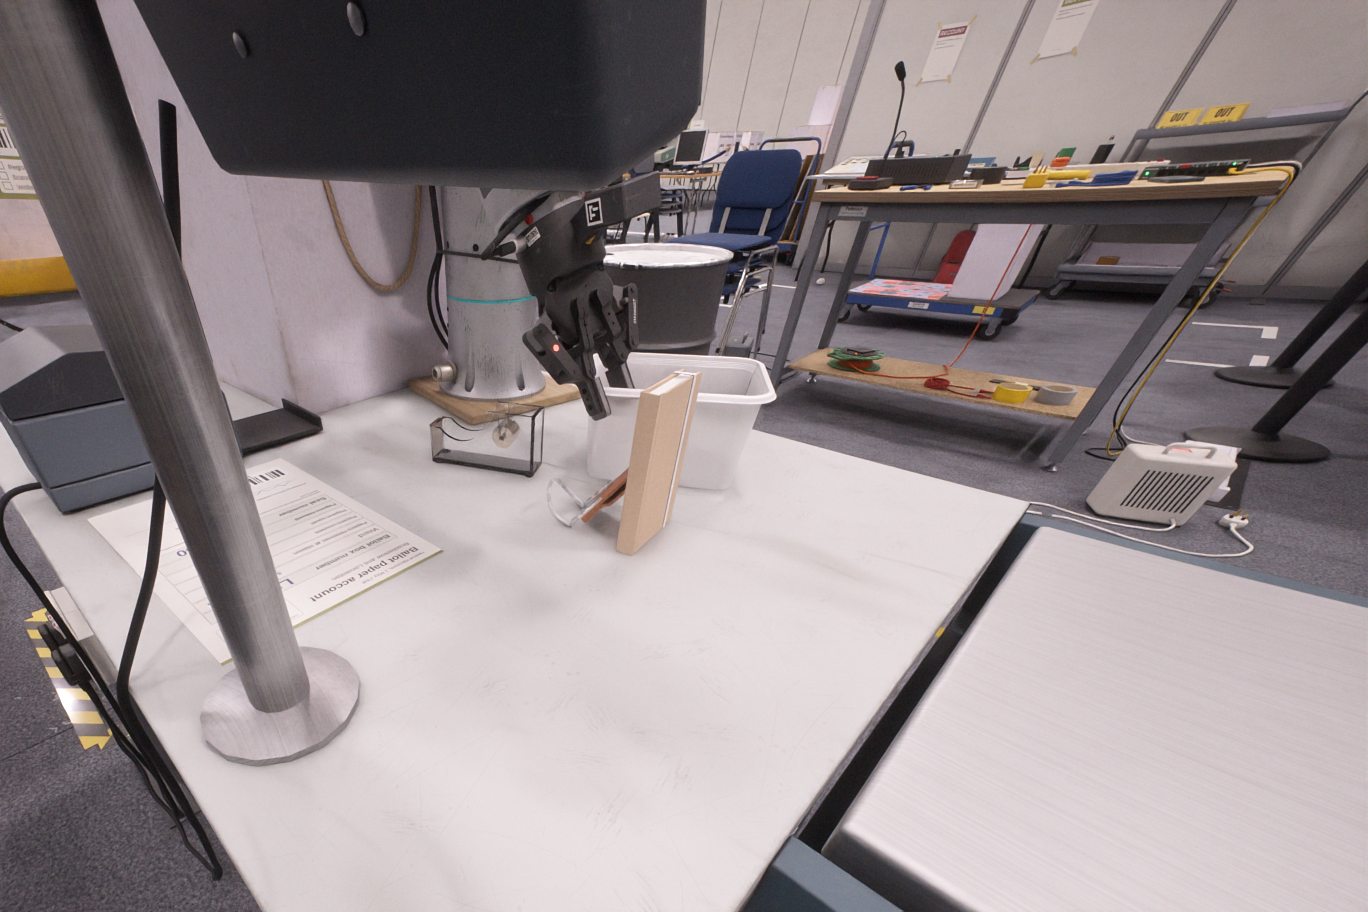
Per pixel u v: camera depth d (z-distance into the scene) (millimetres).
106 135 192
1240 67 3891
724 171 3018
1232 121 3652
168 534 550
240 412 812
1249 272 4141
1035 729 353
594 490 612
